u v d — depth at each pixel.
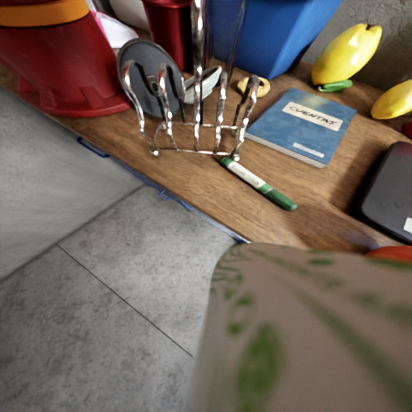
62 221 0.742
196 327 0.738
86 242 0.863
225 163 0.159
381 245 0.144
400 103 0.195
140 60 0.136
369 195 0.148
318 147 0.181
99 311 0.734
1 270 0.702
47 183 0.530
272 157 0.182
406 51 0.228
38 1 0.109
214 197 0.152
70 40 0.134
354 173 0.181
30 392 0.606
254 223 0.143
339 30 0.246
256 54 0.231
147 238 0.900
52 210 0.642
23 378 0.621
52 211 0.646
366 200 0.145
